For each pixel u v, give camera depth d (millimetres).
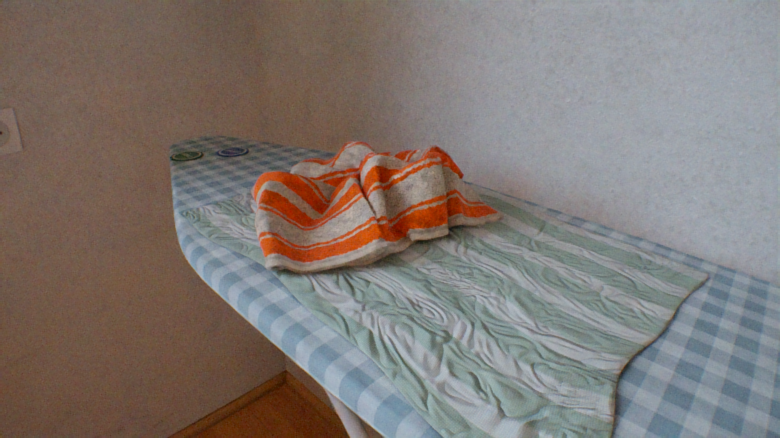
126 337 1016
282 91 1013
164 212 1001
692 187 490
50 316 870
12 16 670
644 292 399
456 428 261
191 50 930
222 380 1275
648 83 492
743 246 466
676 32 454
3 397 831
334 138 929
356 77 831
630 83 507
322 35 863
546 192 629
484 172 694
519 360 317
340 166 604
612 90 524
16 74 704
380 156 509
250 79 1056
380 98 804
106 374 1001
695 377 298
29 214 789
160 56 886
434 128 738
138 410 1093
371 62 793
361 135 868
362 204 471
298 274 415
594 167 569
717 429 254
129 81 857
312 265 419
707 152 468
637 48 489
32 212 793
